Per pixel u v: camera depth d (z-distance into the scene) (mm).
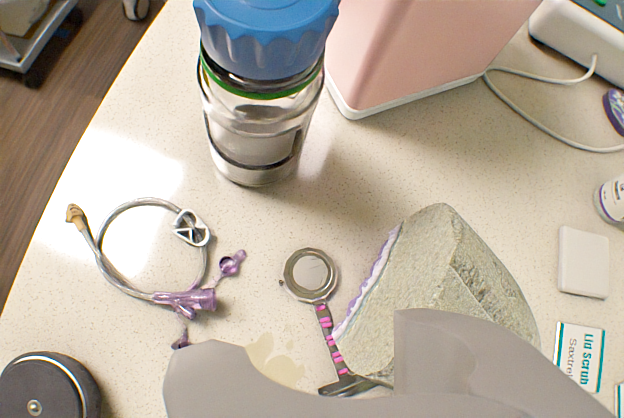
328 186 264
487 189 279
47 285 219
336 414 74
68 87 1225
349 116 275
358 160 272
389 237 247
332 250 251
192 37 287
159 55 279
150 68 274
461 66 265
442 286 178
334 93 276
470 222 269
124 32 1319
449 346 110
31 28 1128
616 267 276
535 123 302
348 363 196
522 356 87
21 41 1111
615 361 251
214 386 89
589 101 326
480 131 294
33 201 1094
